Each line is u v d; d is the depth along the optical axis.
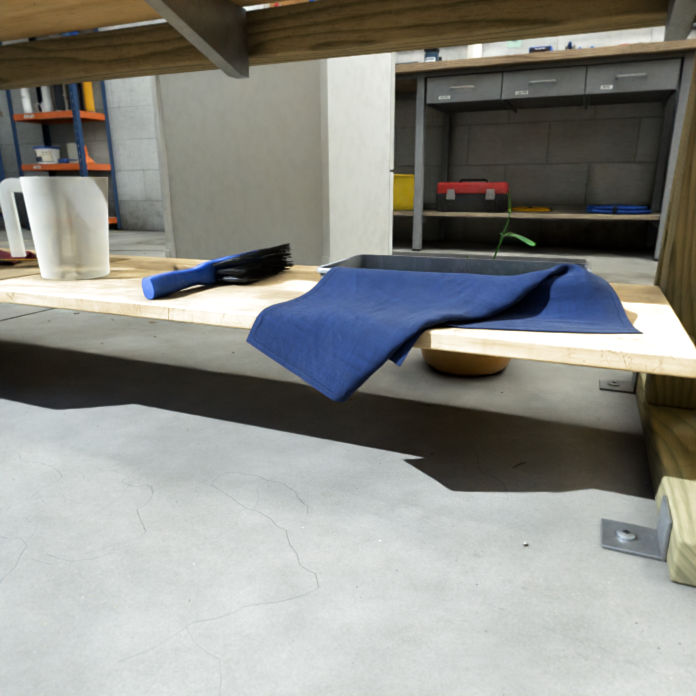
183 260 1.070
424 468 0.692
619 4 0.669
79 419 0.840
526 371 1.050
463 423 0.822
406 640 0.430
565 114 3.056
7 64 1.060
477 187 2.856
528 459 0.713
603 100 2.742
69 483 0.659
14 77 1.062
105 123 4.221
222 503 0.617
